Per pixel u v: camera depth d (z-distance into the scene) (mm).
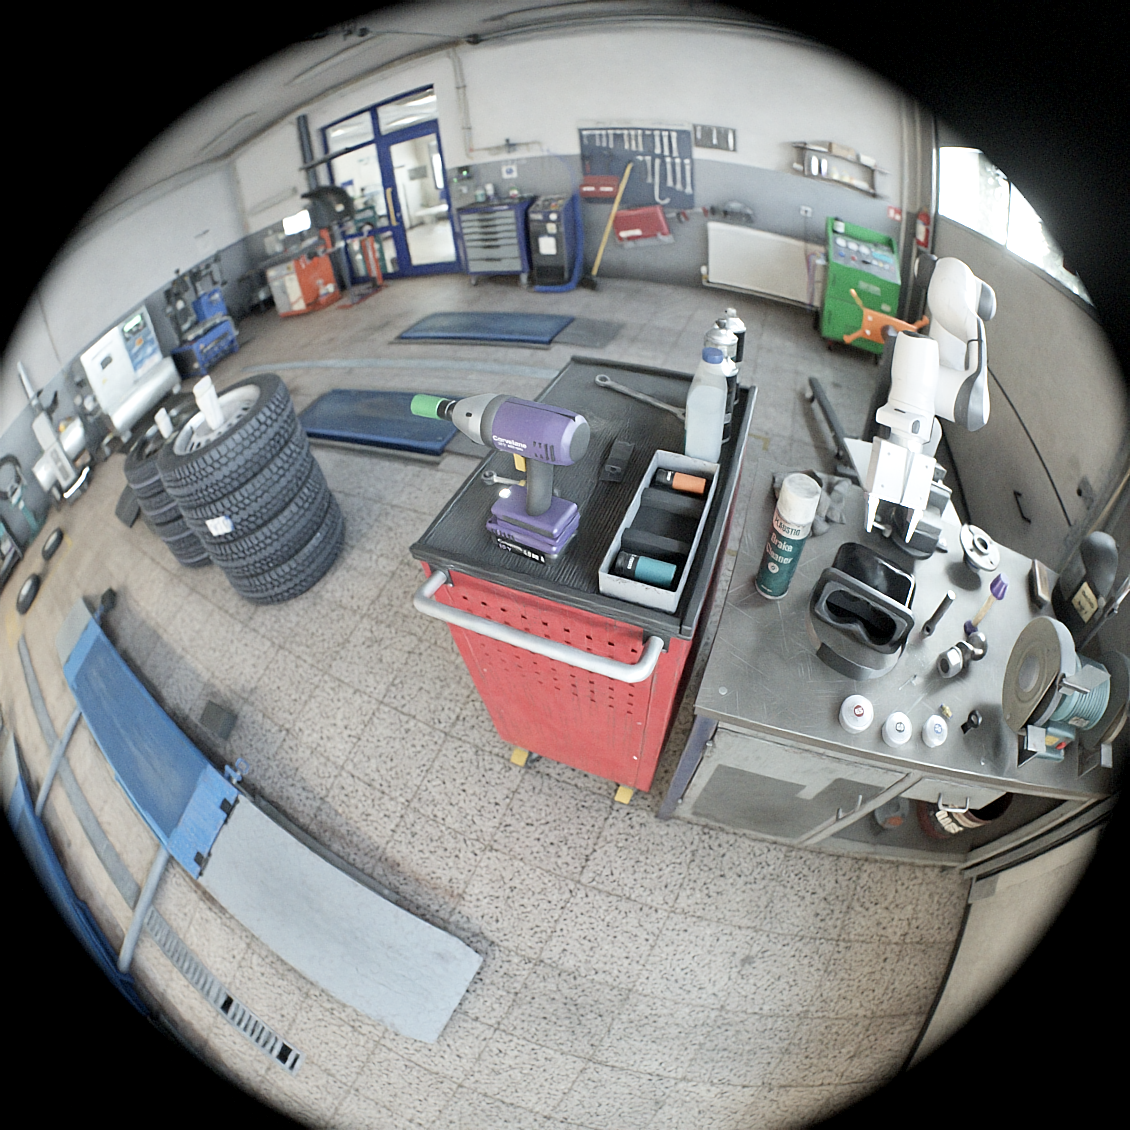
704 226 3624
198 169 3458
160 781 1403
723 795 1073
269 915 1162
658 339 3403
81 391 3644
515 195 3871
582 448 635
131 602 2250
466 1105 773
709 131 2729
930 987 782
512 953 1186
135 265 3544
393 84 2881
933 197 1908
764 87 2079
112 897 1083
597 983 1102
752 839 1350
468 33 2133
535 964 1159
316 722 1732
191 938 1077
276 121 3245
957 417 577
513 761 1474
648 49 2108
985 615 788
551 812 1488
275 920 1154
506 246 4072
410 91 3033
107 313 3510
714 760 935
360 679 1844
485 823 1476
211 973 991
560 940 1210
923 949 908
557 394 1126
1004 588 647
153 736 1536
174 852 1218
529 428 616
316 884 1266
